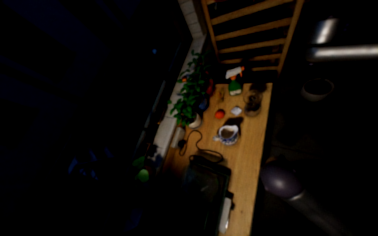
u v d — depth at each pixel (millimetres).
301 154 1156
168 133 801
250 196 583
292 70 1283
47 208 435
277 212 1089
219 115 771
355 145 1018
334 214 280
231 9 1549
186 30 980
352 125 1069
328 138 1110
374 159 945
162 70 814
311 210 290
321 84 1146
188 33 1000
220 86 904
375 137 983
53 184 437
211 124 823
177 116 697
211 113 855
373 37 679
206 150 766
